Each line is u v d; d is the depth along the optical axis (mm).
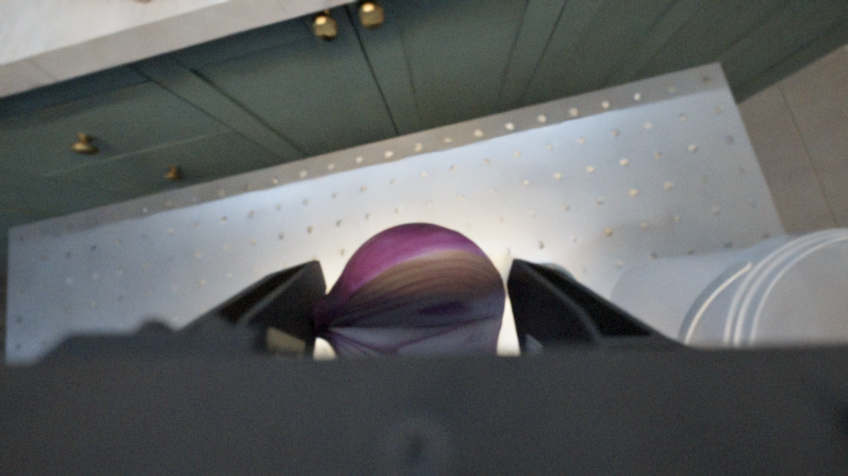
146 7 284
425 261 79
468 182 418
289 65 418
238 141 576
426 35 412
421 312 94
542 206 402
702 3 444
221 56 373
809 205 785
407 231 89
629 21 462
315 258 440
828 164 731
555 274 83
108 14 287
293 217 439
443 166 425
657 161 394
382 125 621
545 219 400
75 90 382
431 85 528
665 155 394
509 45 464
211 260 444
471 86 555
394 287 82
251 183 454
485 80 544
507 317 388
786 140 806
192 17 285
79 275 465
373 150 440
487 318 113
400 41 405
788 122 794
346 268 89
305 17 342
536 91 604
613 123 407
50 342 455
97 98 402
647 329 66
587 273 385
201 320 66
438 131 433
